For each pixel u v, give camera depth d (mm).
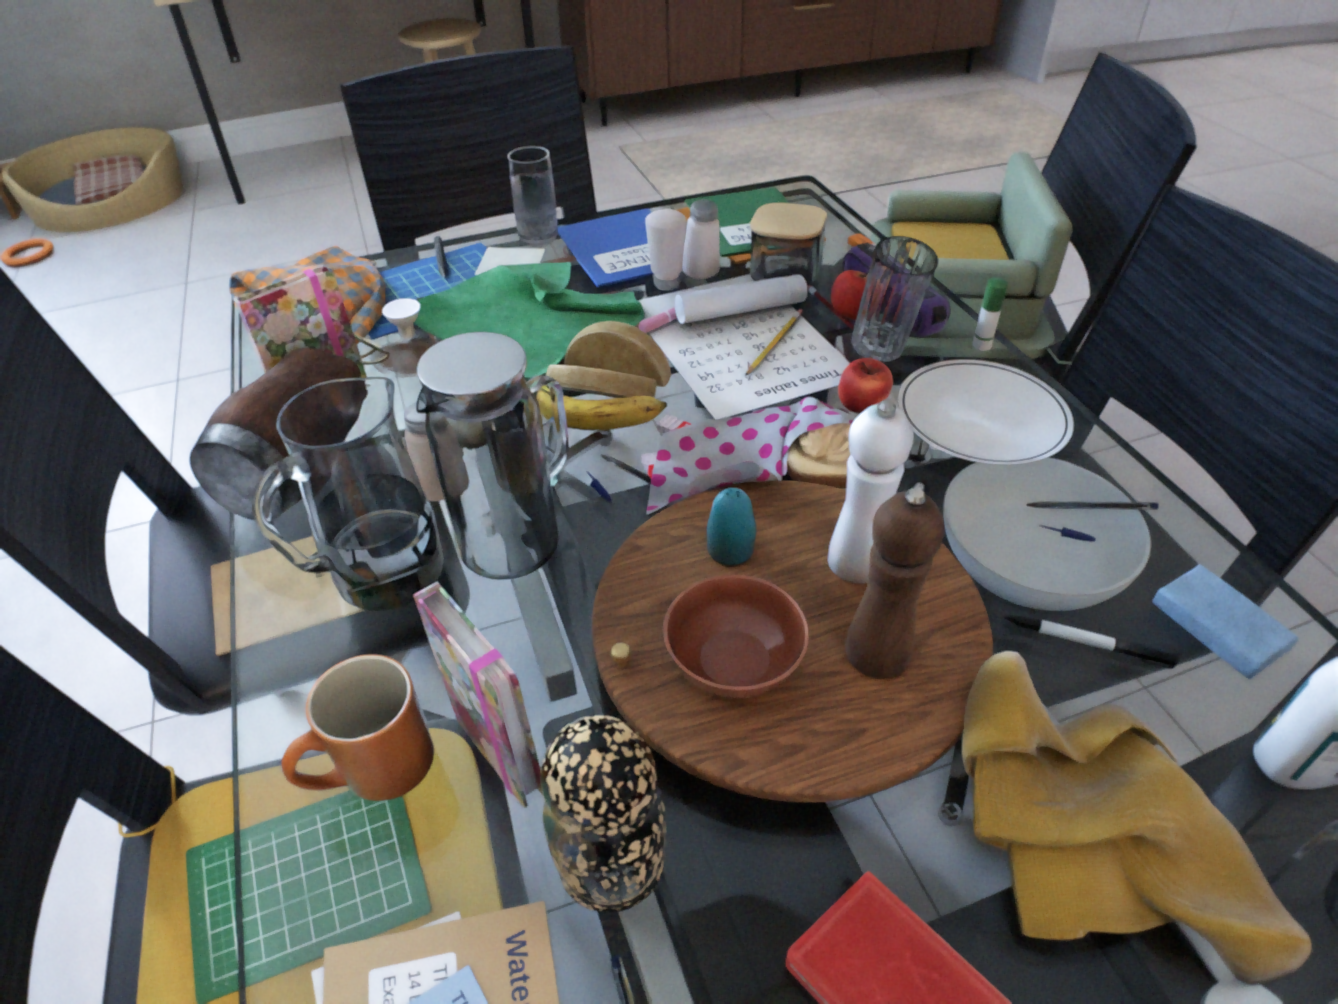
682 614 753
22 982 750
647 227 1215
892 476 732
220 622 1210
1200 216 1168
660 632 780
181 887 919
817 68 4272
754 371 1127
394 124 1665
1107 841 644
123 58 3312
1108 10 3991
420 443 909
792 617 742
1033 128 3653
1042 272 1537
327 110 3691
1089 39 4061
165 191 3291
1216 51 4421
